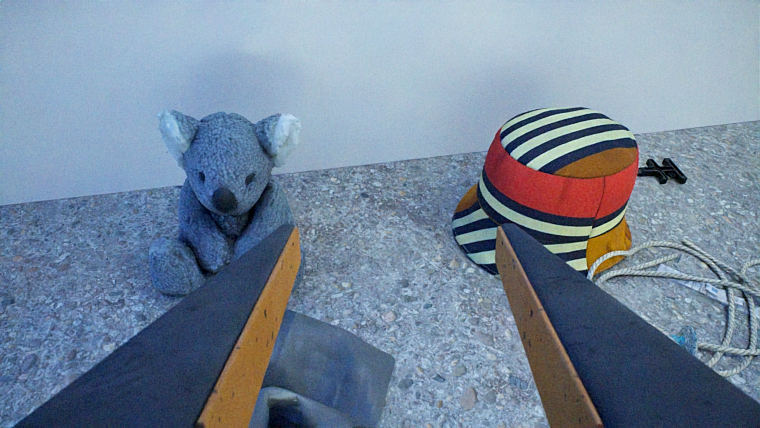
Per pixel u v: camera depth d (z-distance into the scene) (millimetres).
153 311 629
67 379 560
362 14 712
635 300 686
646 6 819
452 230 762
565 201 636
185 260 628
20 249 688
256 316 115
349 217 769
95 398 88
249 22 681
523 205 654
